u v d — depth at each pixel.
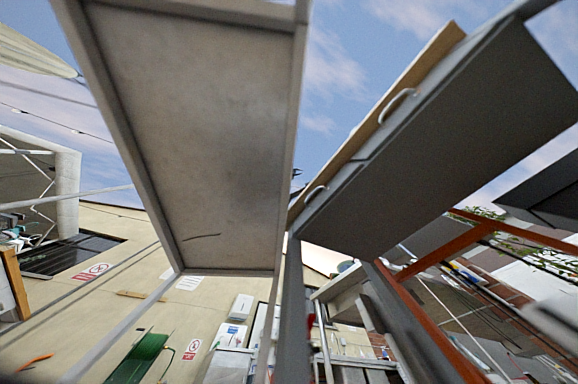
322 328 0.830
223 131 0.344
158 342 1.370
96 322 1.457
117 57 0.276
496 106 0.314
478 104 0.311
